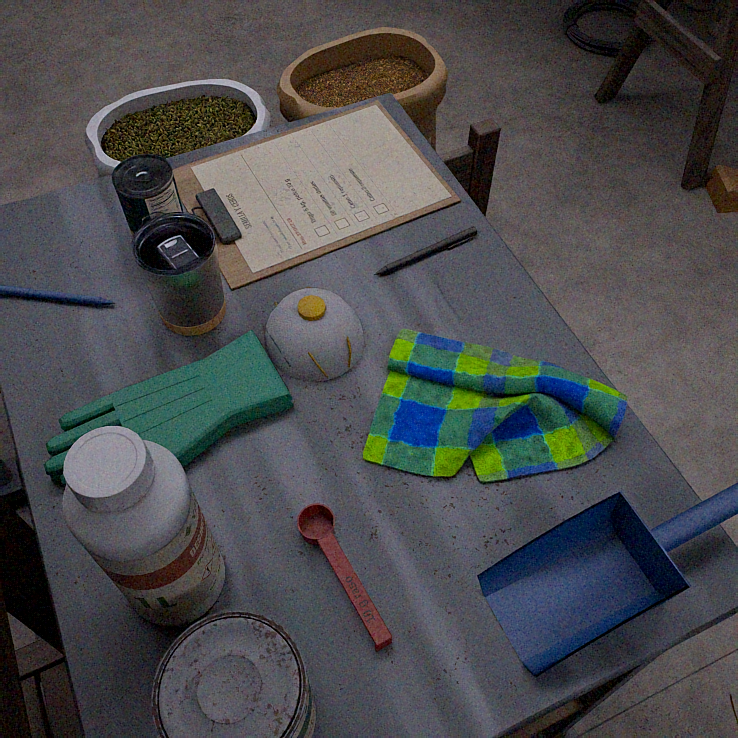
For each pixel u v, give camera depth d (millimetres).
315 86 1421
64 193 994
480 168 1400
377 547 733
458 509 754
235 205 977
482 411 786
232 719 542
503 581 709
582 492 765
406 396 821
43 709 1203
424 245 947
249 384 799
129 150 1297
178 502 551
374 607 681
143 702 657
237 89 1350
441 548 732
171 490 549
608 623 686
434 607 701
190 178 1005
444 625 693
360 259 934
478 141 1345
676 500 761
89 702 657
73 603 703
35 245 944
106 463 517
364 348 861
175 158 1032
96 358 852
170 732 535
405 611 699
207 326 864
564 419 785
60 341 865
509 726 647
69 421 775
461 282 915
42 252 938
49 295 889
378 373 843
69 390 829
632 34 2121
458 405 809
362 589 690
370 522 747
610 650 682
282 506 755
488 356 844
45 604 1058
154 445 571
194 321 848
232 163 1020
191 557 607
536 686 665
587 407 776
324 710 653
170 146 1295
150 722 648
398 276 920
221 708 546
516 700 658
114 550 535
